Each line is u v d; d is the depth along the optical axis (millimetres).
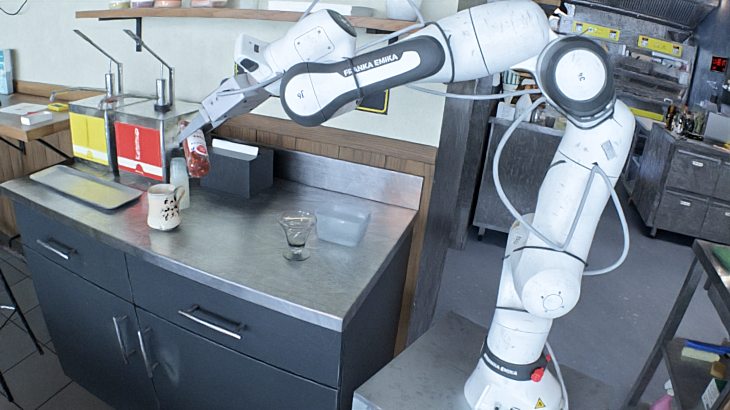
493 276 2722
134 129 1185
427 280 1599
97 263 1058
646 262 3046
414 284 1359
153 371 1138
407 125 1202
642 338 2190
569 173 653
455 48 629
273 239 1024
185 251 929
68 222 1003
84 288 1131
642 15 6316
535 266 660
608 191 650
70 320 1241
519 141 2795
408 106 1183
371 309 1018
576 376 938
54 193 1103
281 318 877
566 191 658
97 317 1157
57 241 1109
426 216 1271
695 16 5877
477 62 641
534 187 2858
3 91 1696
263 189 1283
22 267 2160
